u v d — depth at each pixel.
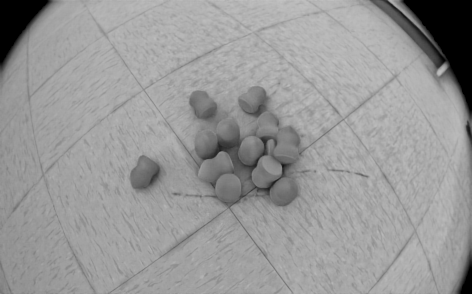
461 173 0.420
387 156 0.424
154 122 0.434
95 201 0.401
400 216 0.396
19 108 0.459
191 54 0.473
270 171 0.354
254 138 0.370
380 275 0.371
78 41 0.505
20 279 0.358
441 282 0.356
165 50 0.477
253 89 0.407
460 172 0.421
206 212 0.399
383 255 0.380
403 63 0.497
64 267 0.372
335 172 0.415
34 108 0.455
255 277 0.376
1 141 0.437
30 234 0.384
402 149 0.429
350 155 0.422
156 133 0.429
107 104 0.446
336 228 0.393
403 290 0.360
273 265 0.380
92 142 0.427
